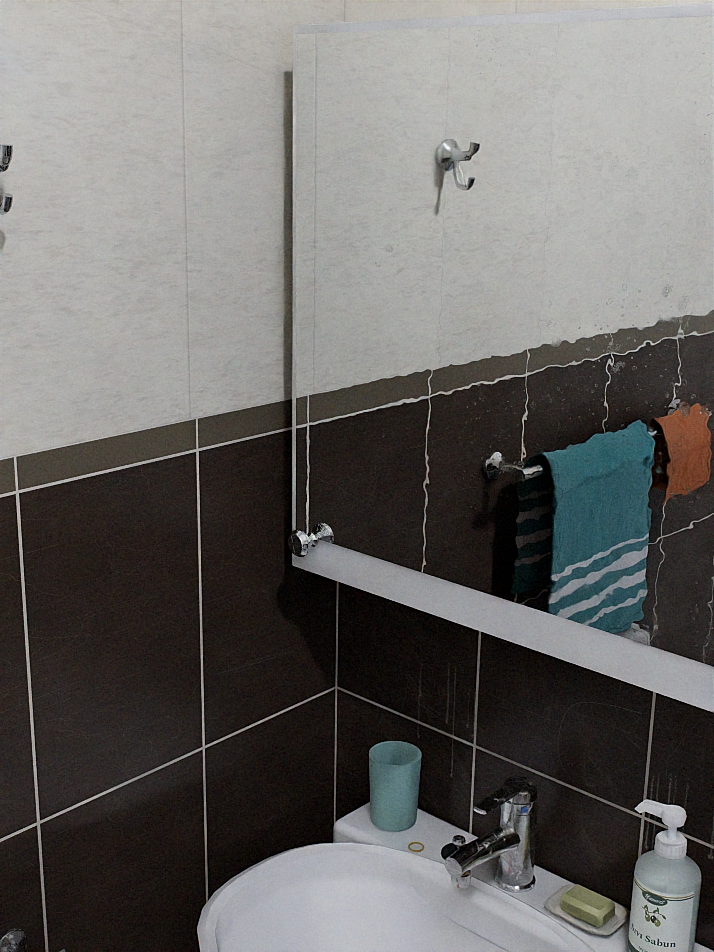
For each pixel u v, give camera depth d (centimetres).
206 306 146.0
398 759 167.4
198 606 154.8
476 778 163.0
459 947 152.9
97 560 141.5
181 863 161.7
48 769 142.2
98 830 149.8
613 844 149.7
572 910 145.7
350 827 164.9
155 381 142.5
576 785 151.8
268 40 144.8
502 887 151.8
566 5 132.0
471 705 161.1
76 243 130.9
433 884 155.1
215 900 147.9
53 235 128.7
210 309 146.5
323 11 150.3
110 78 129.9
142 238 137.1
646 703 142.5
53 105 125.6
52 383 132.2
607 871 151.1
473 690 160.3
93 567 141.3
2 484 130.1
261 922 153.2
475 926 151.5
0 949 141.3
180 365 144.8
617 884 150.5
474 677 159.8
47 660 139.0
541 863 158.2
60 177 127.9
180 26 135.2
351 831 164.4
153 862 157.9
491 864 157.0
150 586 148.2
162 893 160.2
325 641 174.4
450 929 154.1
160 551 148.3
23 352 128.8
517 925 146.7
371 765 162.8
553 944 143.4
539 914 146.5
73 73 126.6
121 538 143.4
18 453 130.8
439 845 161.0
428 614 163.1
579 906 145.1
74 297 132.1
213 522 153.8
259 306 152.3
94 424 137.4
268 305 153.3
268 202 149.9
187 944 165.7
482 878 154.1
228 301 148.3
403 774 161.1
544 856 157.6
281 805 174.5
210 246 144.6
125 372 139.1
